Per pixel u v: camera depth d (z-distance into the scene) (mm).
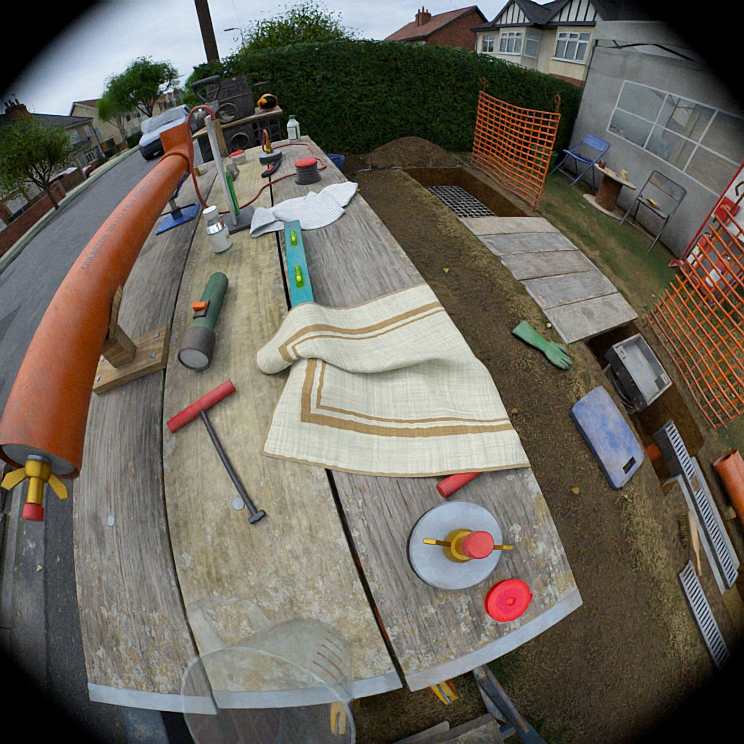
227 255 551
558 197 2270
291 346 348
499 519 281
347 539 288
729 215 516
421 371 378
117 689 129
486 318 1316
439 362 368
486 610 220
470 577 218
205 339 374
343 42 1494
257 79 1611
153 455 323
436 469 309
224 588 239
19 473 132
